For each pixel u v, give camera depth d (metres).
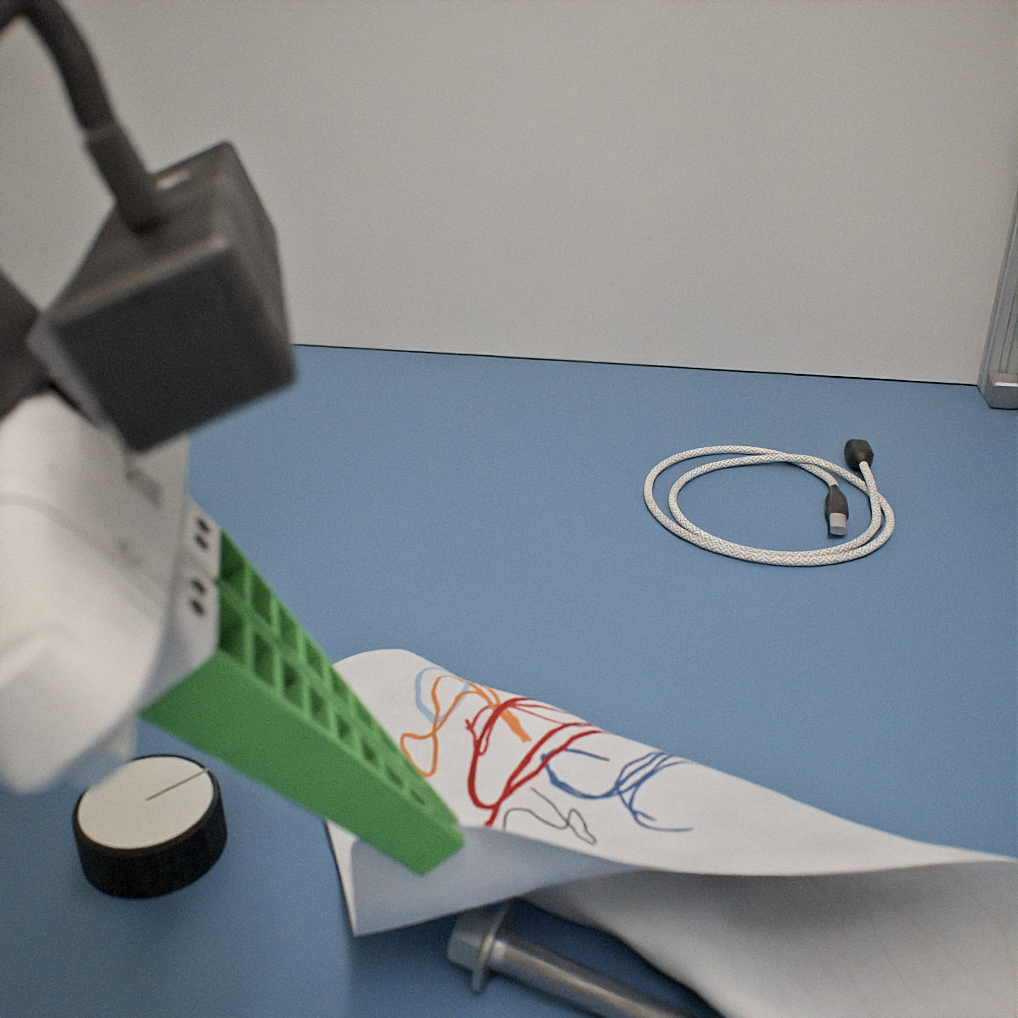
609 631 0.523
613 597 0.548
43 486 0.200
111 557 0.202
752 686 0.487
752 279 0.768
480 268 0.797
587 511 0.623
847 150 0.719
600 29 0.711
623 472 0.663
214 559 0.268
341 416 0.735
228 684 0.240
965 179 0.715
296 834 0.412
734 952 0.338
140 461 0.245
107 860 0.379
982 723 0.465
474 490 0.645
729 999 0.325
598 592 0.552
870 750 0.451
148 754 0.450
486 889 0.318
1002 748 0.451
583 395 0.763
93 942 0.371
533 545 0.591
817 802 0.425
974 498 0.634
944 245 0.736
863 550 0.577
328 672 0.291
